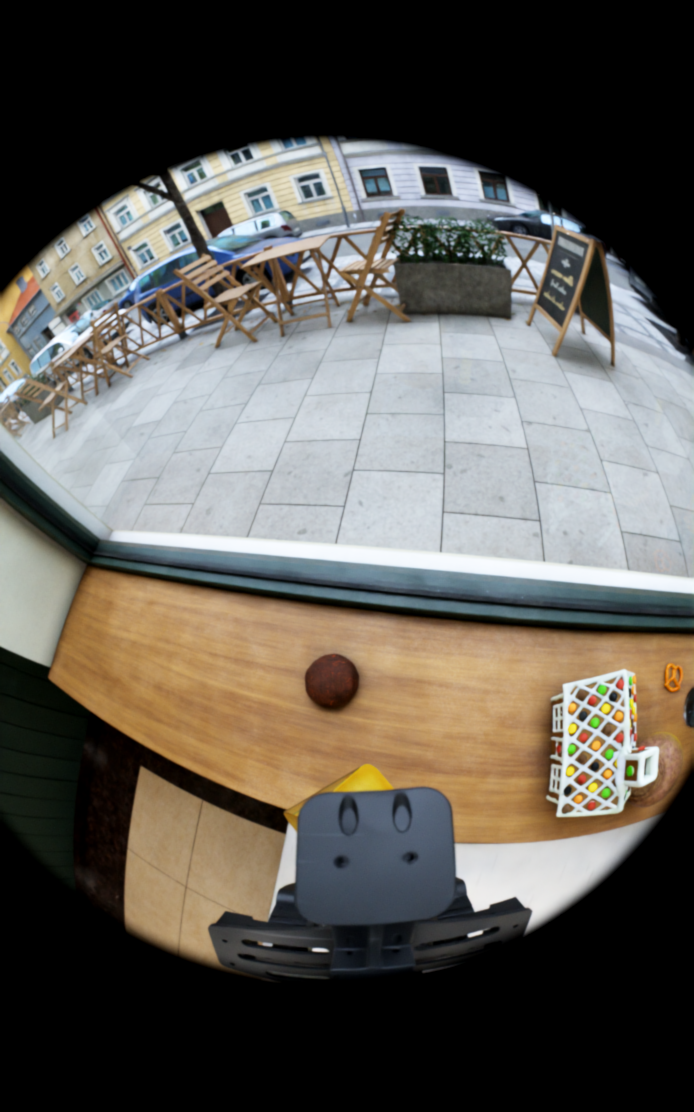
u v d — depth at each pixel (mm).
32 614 615
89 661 634
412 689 466
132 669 596
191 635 600
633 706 279
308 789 428
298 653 536
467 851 368
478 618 479
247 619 588
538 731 383
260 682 527
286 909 105
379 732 448
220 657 565
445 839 70
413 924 57
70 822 841
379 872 66
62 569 709
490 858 349
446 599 492
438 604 492
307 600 573
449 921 72
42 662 636
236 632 581
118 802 974
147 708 548
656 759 180
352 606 549
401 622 519
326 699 457
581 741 290
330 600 546
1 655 728
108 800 983
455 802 369
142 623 643
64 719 973
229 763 471
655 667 349
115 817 939
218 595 627
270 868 780
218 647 575
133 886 752
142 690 569
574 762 286
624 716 253
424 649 490
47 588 663
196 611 622
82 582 762
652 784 204
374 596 524
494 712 417
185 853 838
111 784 1019
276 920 94
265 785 443
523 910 65
